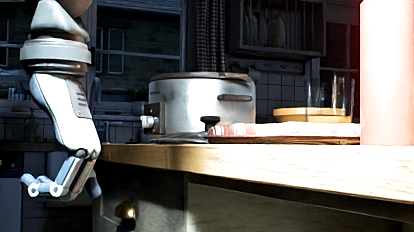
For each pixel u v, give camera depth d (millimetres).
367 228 977
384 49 580
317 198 534
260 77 3701
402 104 576
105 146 1240
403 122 575
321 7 3626
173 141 1004
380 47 582
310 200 545
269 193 619
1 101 3254
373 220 983
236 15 3416
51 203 2548
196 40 3464
